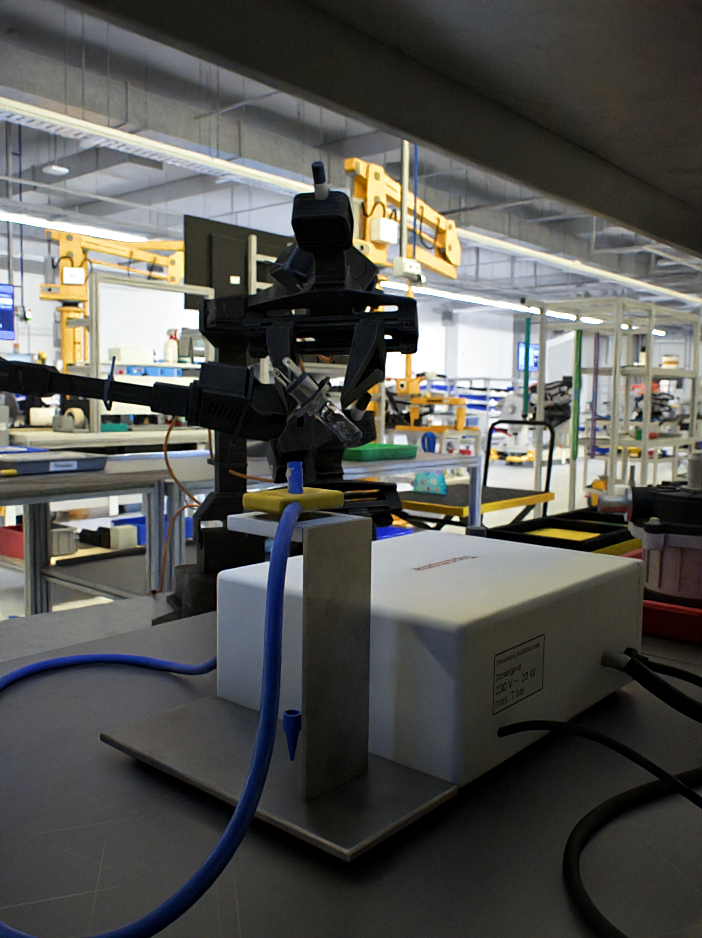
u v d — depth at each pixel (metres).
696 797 0.404
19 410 7.007
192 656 0.698
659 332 26.011
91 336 4.408
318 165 0.661
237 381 0.804
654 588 0.853
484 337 26.768
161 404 0.808
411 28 0.267
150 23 0.210
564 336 19.550
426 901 0.363
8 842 0.405
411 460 3.395
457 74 0.305
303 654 0.415
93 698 0.599
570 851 0.391
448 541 0.690
